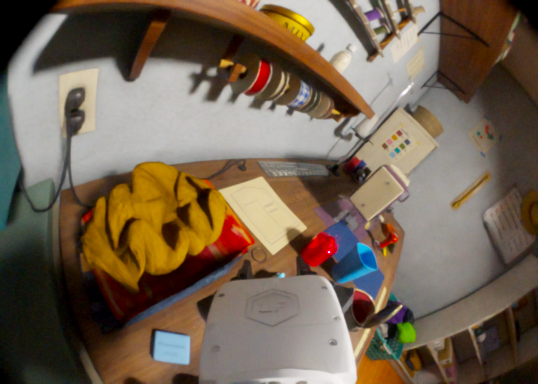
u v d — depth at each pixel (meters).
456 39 0.231
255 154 0.573
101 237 0.134
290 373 0.064
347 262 0.391
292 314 0.113
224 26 0.127
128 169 0.296
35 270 0.079
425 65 0.521
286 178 0.580
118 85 0.145
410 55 0.421
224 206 0.242
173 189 0.201
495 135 0.584
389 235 0.600
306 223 0.497
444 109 0.800
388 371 1.247
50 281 0.094
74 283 0.139
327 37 0.273
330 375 0.070
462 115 0.721
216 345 0.090
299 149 0.711
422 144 0.815
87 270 0.142
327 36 0.269
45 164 0.114
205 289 0.263
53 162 0.129
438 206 1.087
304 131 0.617
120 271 0.131
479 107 0.591
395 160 0.961
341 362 0.077
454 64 0.409
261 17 0.109
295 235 0.441
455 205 0.961
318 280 0.151
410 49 0.383
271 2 0.148
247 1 0.089
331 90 0.478
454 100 0.712
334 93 0.499
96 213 0.143
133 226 0.139
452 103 0.734
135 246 0.135
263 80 0.234
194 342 0.208
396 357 1.082
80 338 0.123
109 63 0.102
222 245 0.261
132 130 0.236
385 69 0.472
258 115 0.428
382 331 1.200
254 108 0.398
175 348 0.182
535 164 0.371
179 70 0.202
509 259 0.702
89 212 0.156
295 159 0.711
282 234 0.420
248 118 0.417
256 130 0.476
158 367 0.160
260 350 0.086
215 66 0.237
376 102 0.686
